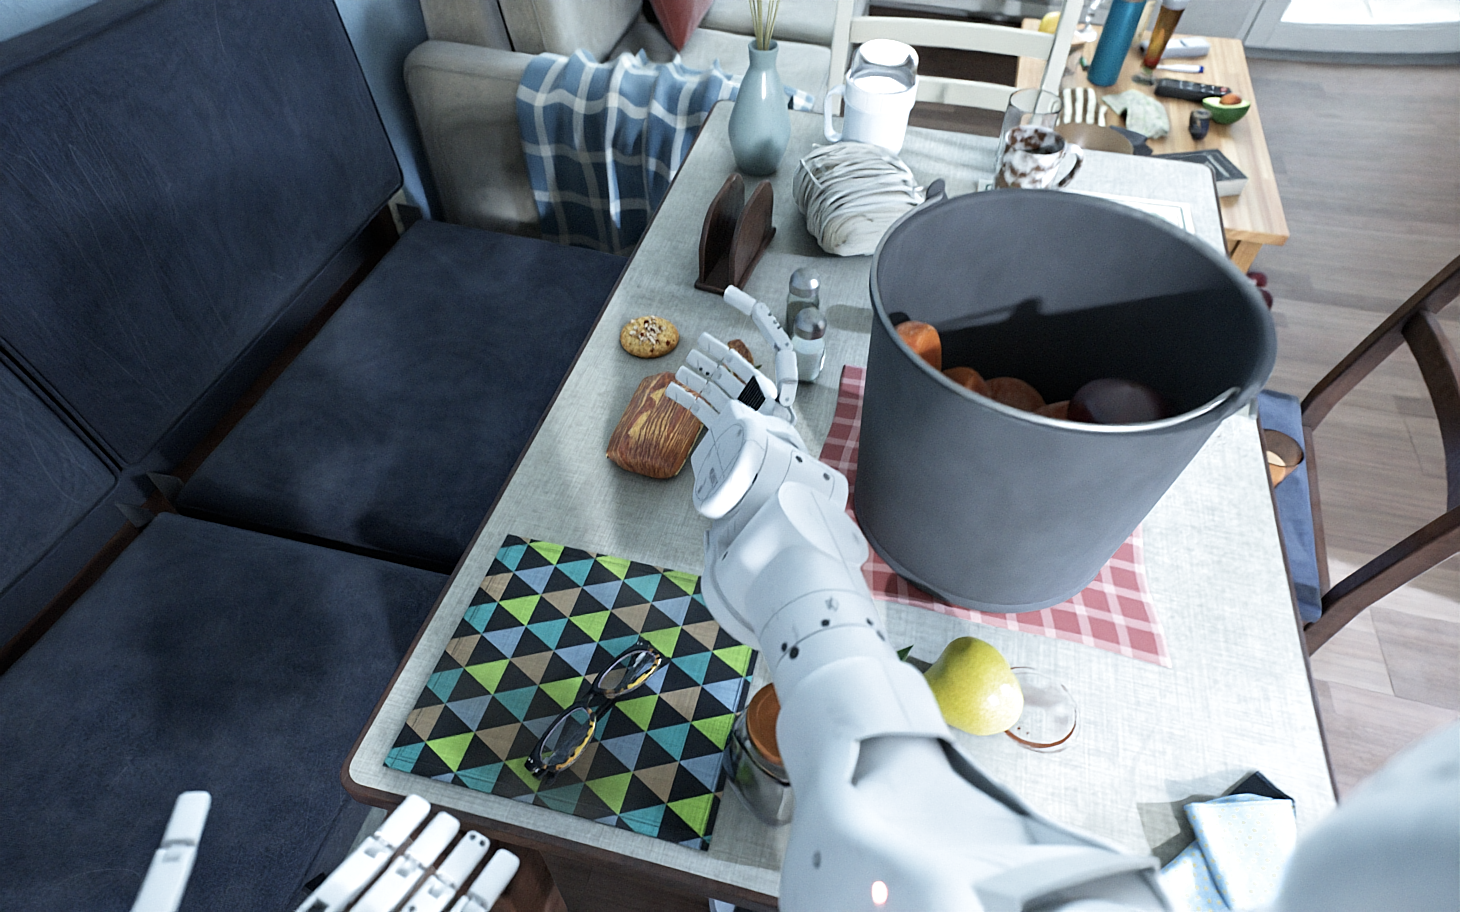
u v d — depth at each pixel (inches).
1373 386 81.74
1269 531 33.77
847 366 39.36
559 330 58.84
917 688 18.54
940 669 27.13
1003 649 30.12
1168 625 30.94
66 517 44.50
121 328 45.49
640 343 39.38
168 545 46.76
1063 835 15.96
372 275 62.24
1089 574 30.02
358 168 61.12
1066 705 28.85
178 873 16.60
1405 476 74.63
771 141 47.40
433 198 81.49
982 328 33.59
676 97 67.05
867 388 28.72
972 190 49.03
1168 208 47.85
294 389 54.48
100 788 38.69
